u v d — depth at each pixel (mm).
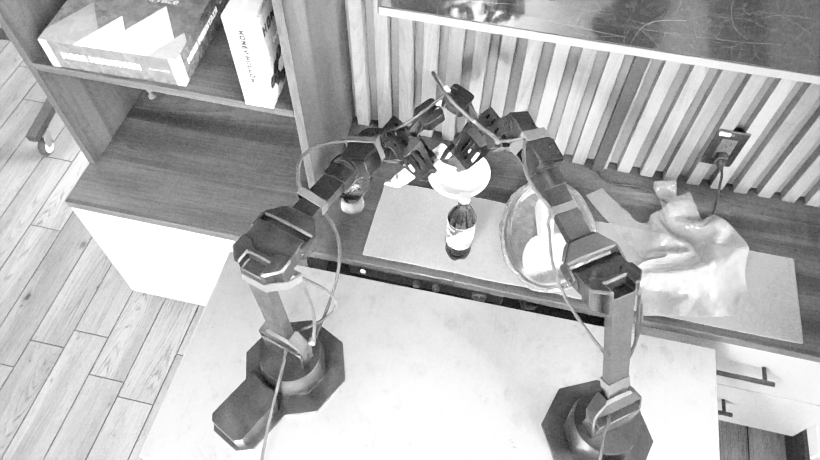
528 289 1496
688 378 1375
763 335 1438
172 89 1360
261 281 1012
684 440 1304
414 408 1332
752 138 1498
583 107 1572
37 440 1848
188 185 1646
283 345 1230
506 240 1548
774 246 1569
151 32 1345
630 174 1683
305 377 1284
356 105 1706
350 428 1308
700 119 1486
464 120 1701
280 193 1636
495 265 1526
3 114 2515
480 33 1425
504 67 1488
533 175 1126
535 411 1332
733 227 1597
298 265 1512
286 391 1313
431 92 1605
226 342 1405
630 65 1440
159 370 1964
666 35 1238
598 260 1070
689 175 1651
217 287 1477
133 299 2092
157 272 1858
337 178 1127
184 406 1328
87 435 1857
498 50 1488
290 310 1448
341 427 1309
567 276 1065
